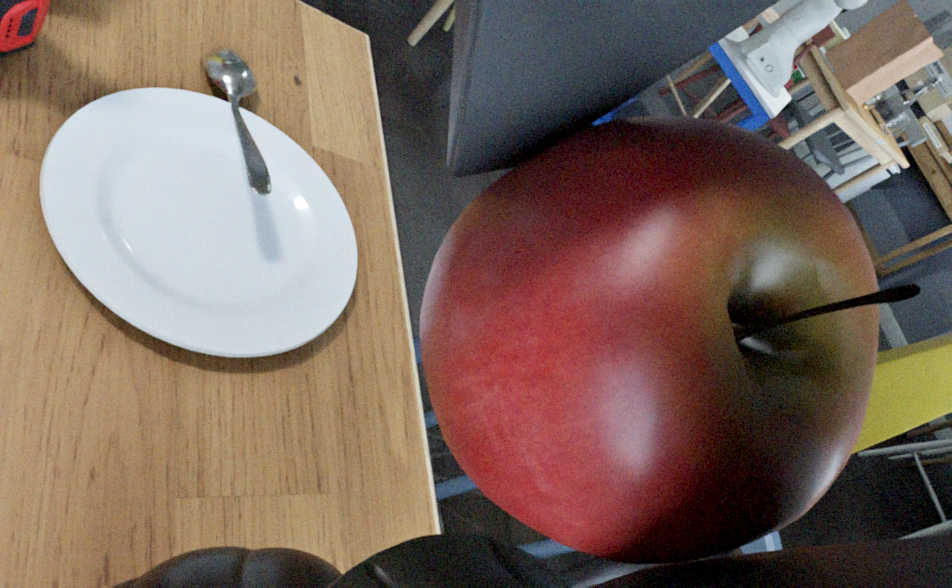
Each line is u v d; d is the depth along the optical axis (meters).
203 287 0.383
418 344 0.711
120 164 0.380
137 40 0.440
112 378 0.334
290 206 0.454
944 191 4.024
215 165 0.428
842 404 0.076
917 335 4.289
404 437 0.439
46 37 0.396
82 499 0.301
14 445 0.294
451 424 0.083
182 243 0.386
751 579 0.071
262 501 0.356
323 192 0.468
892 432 1.536
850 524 2.659
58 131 0.354
